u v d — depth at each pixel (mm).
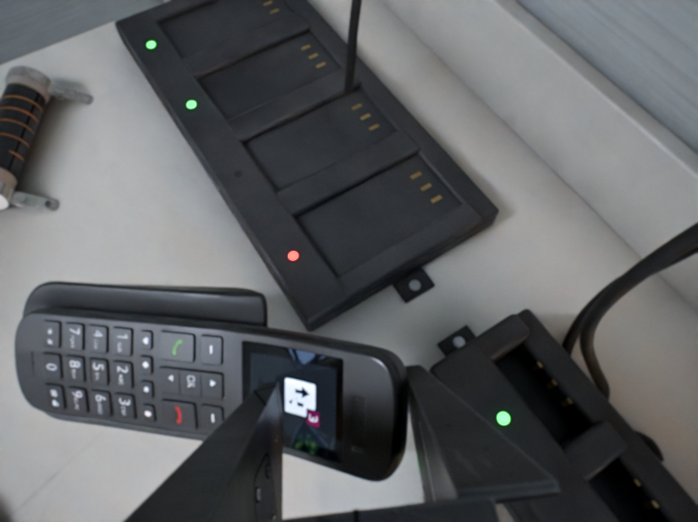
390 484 297
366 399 177
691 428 311
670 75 296
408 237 346
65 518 289
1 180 365
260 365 199
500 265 360
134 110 424
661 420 313
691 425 311
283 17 443
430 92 432
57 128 415
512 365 312
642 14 293
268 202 358
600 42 325
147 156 403
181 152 404
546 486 97
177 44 435
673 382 323
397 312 344
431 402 149
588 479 258
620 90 325
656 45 295
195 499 107
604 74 334
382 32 465
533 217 377
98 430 310
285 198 360
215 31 442
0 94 432
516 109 397
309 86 407
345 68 416
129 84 437
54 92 418
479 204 360
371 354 175
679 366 328
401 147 380
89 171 396
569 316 343
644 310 345
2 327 340
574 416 291
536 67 359
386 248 343
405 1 451
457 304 347
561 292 351
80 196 386
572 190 388
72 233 372
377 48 456
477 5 378
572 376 291
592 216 378
